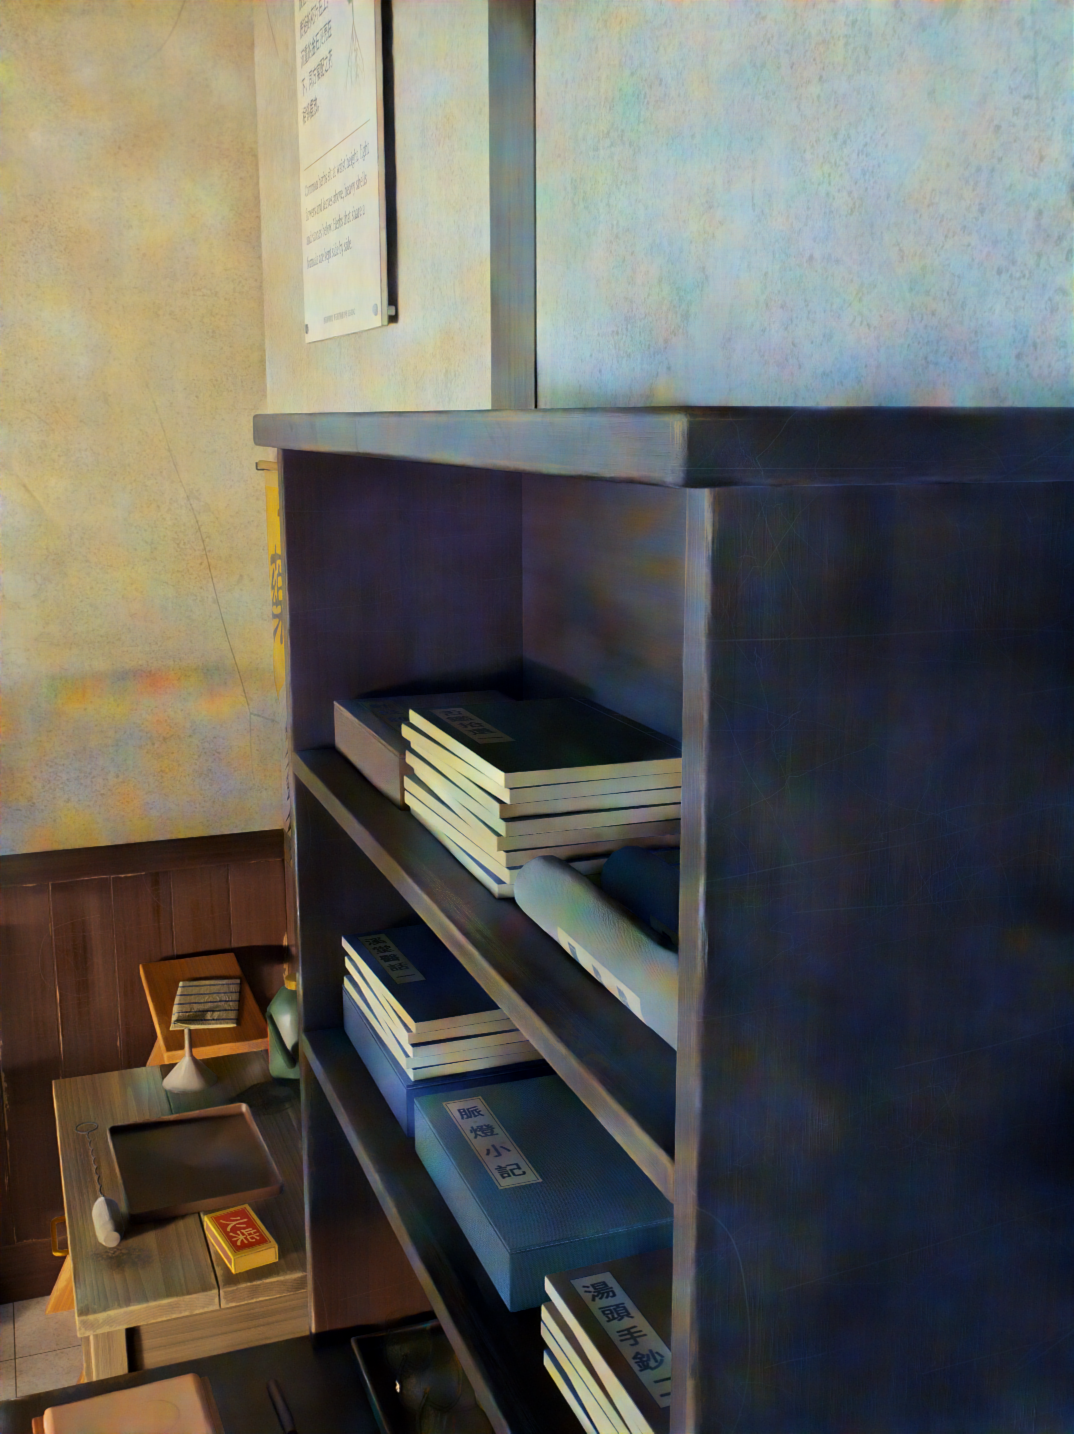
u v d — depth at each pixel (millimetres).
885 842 618
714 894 593
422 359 1871
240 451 2914
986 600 613
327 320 2237
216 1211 1909
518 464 700
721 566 567
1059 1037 671
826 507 578
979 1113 663
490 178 1571
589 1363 895
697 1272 625
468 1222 1103
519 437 695
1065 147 751
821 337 982
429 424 834
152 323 2812
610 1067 732
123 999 3038
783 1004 615
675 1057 743
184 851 3024
